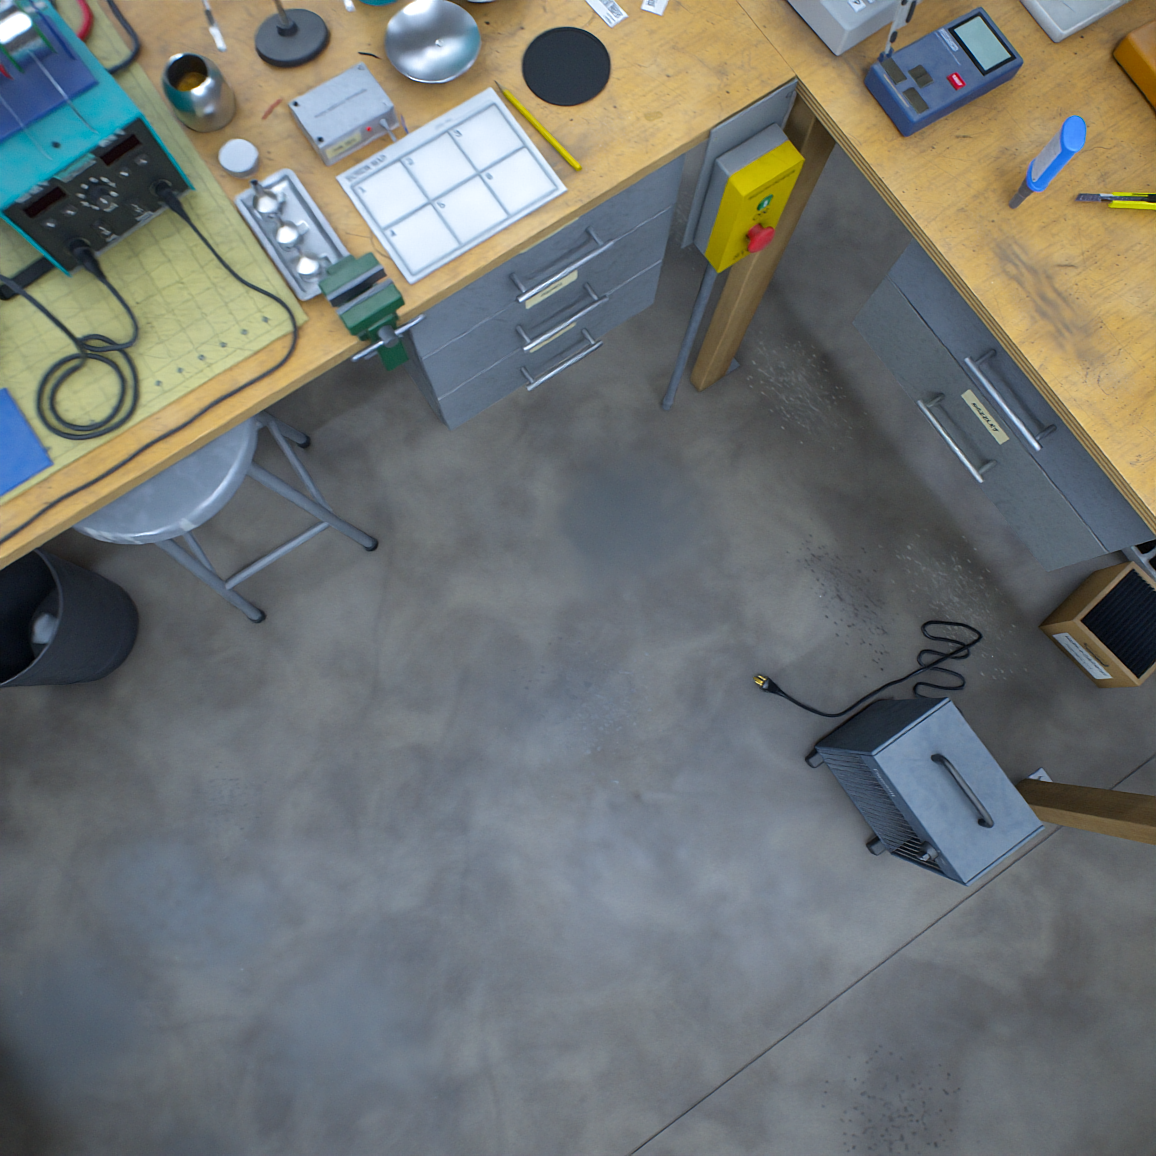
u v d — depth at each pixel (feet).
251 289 2.810
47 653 4.483
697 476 5.657
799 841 5.251
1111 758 5.365
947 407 3.565
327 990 5.065
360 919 5.138
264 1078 4.976
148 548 5.524
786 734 5.365
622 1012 5.065
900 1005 5.091
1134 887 5.228
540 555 5.549
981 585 5.551
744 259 4.166
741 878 5.208
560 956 5.116
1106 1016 5.095
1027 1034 5.072
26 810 5.225
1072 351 2.818
